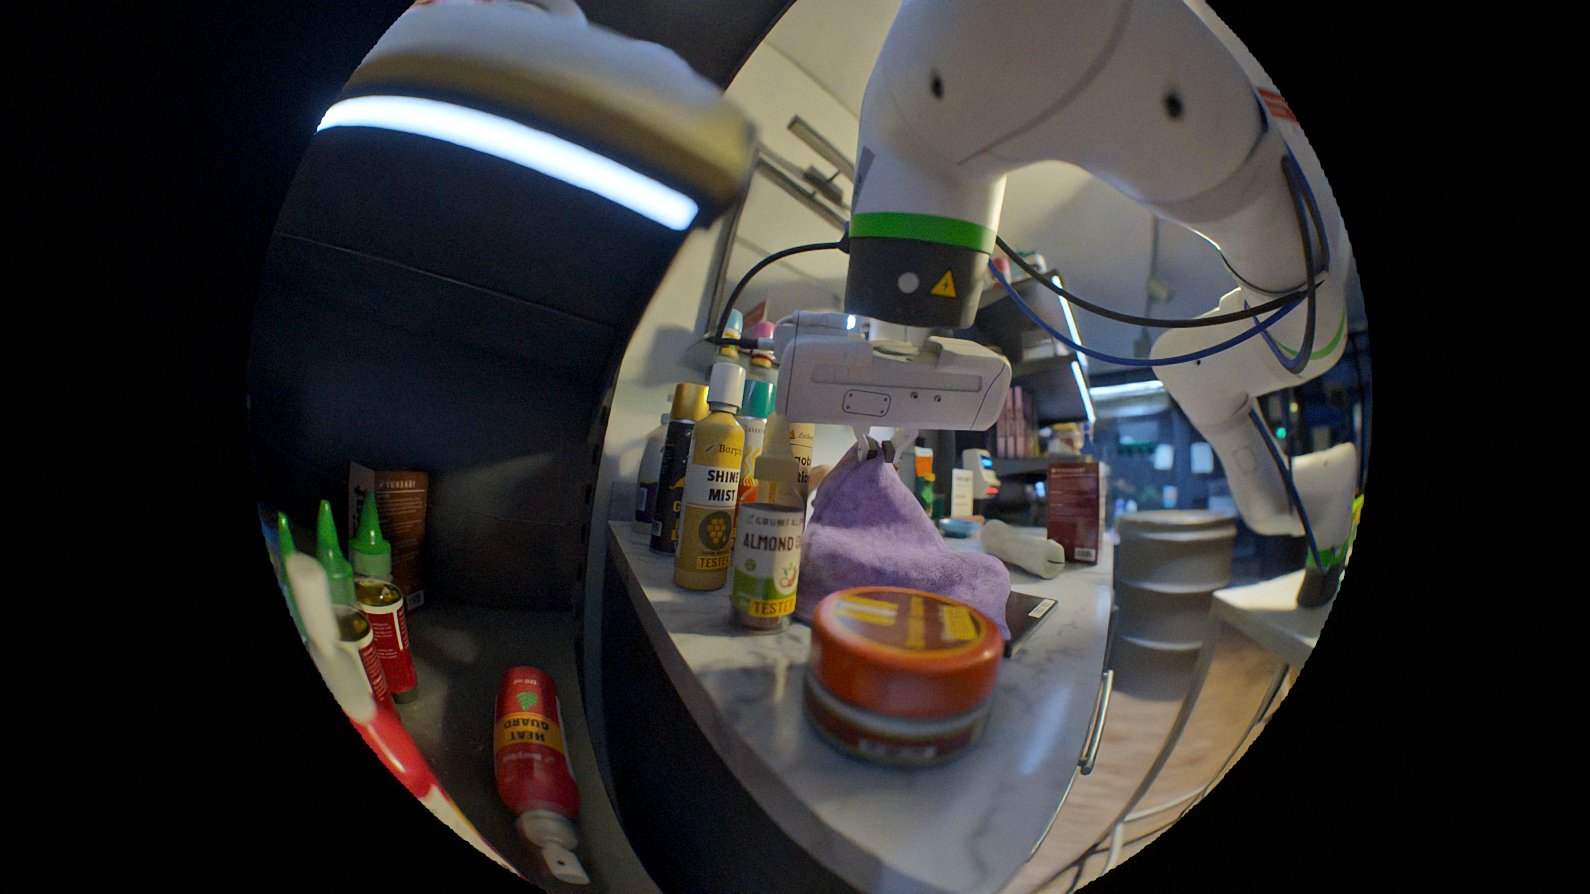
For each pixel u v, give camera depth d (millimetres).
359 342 164
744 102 693
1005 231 1550
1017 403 909
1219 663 582
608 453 442
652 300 107
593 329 193
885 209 167
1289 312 74
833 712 91
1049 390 1080
